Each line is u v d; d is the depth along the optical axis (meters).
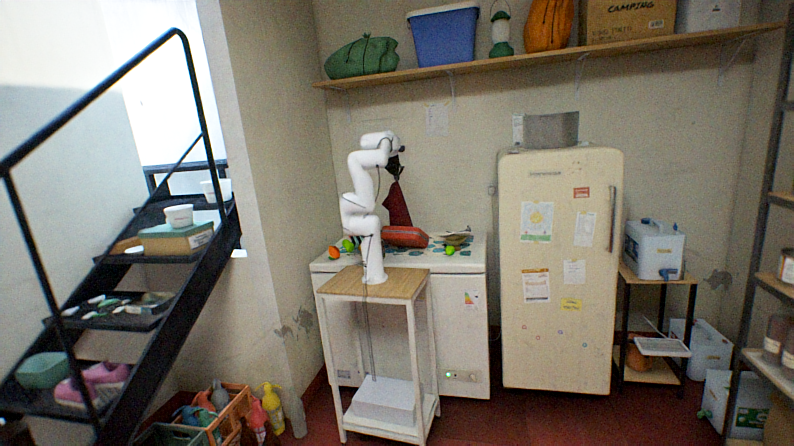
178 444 1.782
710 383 1.818
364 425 1.830
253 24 1.794
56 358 1.470
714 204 2.148
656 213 2.236
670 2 1.699
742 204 2.049
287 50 2.089
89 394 1.170
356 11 2.341
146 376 1.399
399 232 2.091
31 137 1.041
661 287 2.184
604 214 1.717
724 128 2.038
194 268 1.629
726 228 2.166
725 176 2.098
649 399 2.012
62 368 1.424
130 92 2.909
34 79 1.596
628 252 2.036
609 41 1.808
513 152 1.750
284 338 1.987
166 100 2.849
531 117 1.874
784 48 1.220
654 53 2.024
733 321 2.154
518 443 1.820
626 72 2.080
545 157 1.713
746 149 2.003
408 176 2.547
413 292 1.570
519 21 2.140
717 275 2.245
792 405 1.226
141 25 2.729
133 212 2.028
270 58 1.927
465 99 2.325
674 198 2.191
